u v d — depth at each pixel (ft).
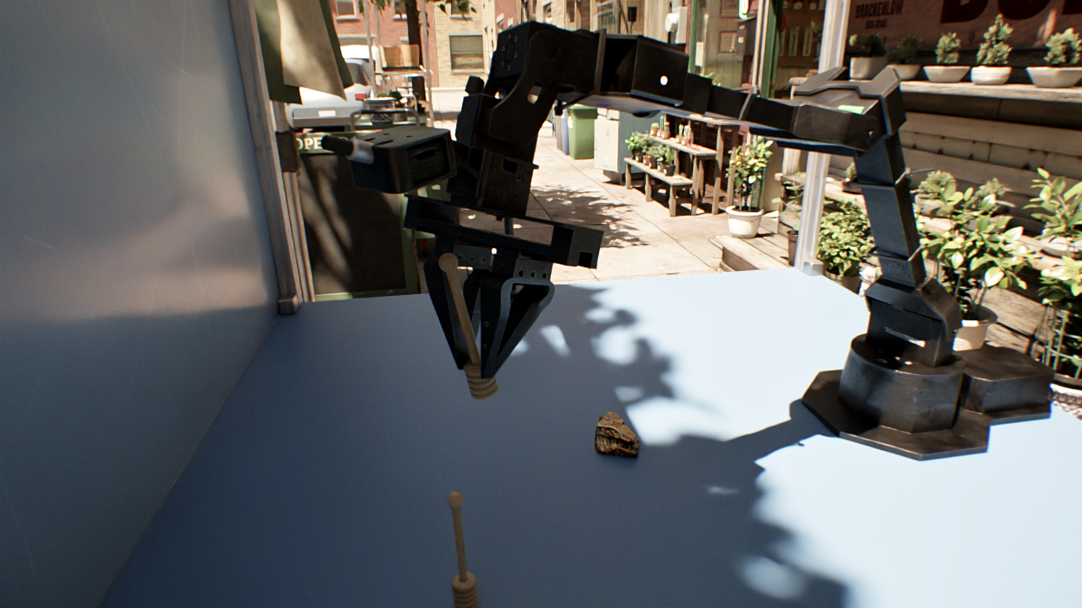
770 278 4.156
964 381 2.503
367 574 1.796
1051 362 6.164
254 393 2.808
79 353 1.708
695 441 2.398
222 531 1.970
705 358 3.062
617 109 1.510
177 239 2.386
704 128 18.681
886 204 2.083
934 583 1.723
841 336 3.274
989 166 8.782
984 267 6.969
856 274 8.800
